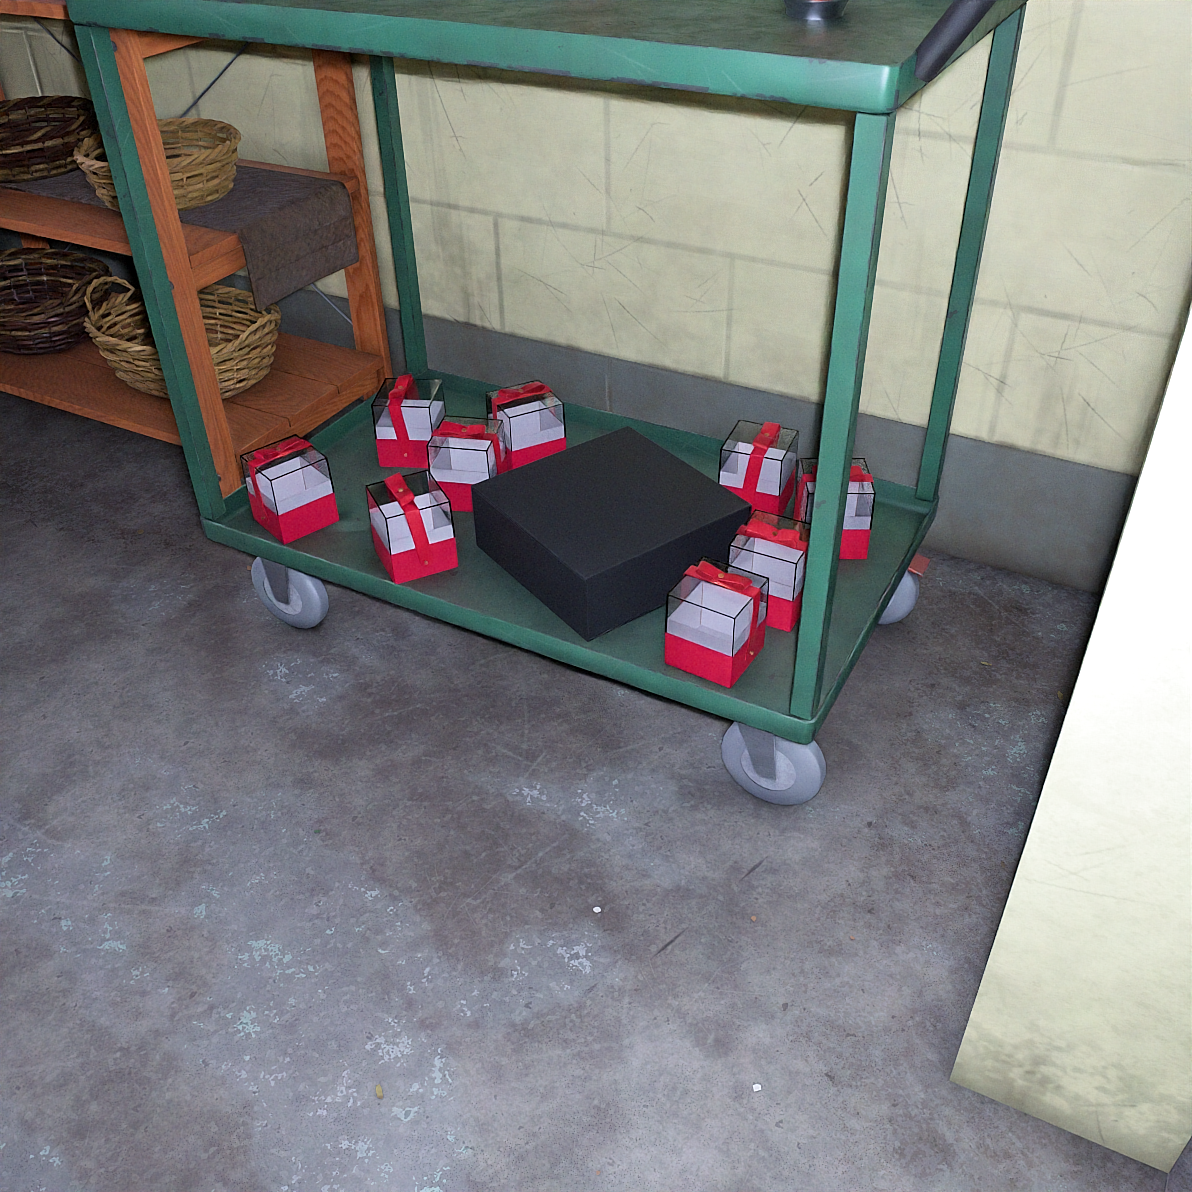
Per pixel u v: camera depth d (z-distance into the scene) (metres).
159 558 1.788
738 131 1.557
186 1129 1.057
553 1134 1.051
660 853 1.311
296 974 1.190
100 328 2.166
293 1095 1.084
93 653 1.607
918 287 1.557
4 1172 1.024
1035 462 1.613
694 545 1.389
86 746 1.460
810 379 1.713
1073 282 1.455
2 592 1.724
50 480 1.979
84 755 1.447
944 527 1.740
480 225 1.845
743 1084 1.087
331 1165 1.029
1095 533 1.627
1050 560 1.685
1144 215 1.372
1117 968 0.903
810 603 1.114
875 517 1.555
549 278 1.837
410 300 1.765
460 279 1.924
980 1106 1.064
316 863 1.306
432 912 1.250
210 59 1.919
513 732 1.471
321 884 1.282
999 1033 1.013
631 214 1.705
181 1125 1.060
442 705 1.513
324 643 1.617
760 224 1.616
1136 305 1.434
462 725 1.482
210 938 1.226
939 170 1.459
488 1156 1.035
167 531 1.847
